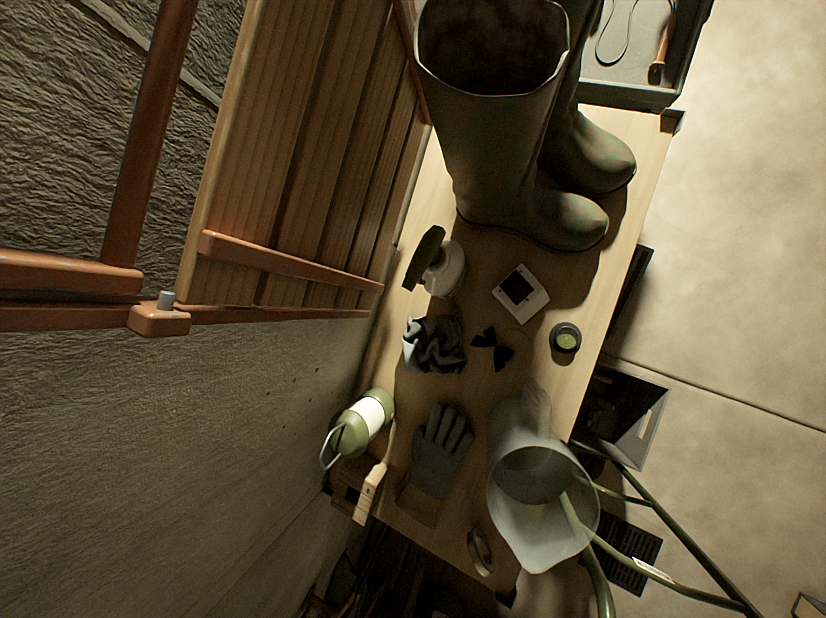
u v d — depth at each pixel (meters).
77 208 0.150
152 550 0.260
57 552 0.188
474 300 0.552
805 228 1.077
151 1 0.151
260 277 0.232
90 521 0.202
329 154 0.254
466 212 0.478
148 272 0.190
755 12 1.135
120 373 0.192
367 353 0.615
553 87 0.202
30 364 0.150
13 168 0.126
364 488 0.529
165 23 0.138
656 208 1.228
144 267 0.187
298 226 0.245
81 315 0.137
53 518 0.180
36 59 0.123
